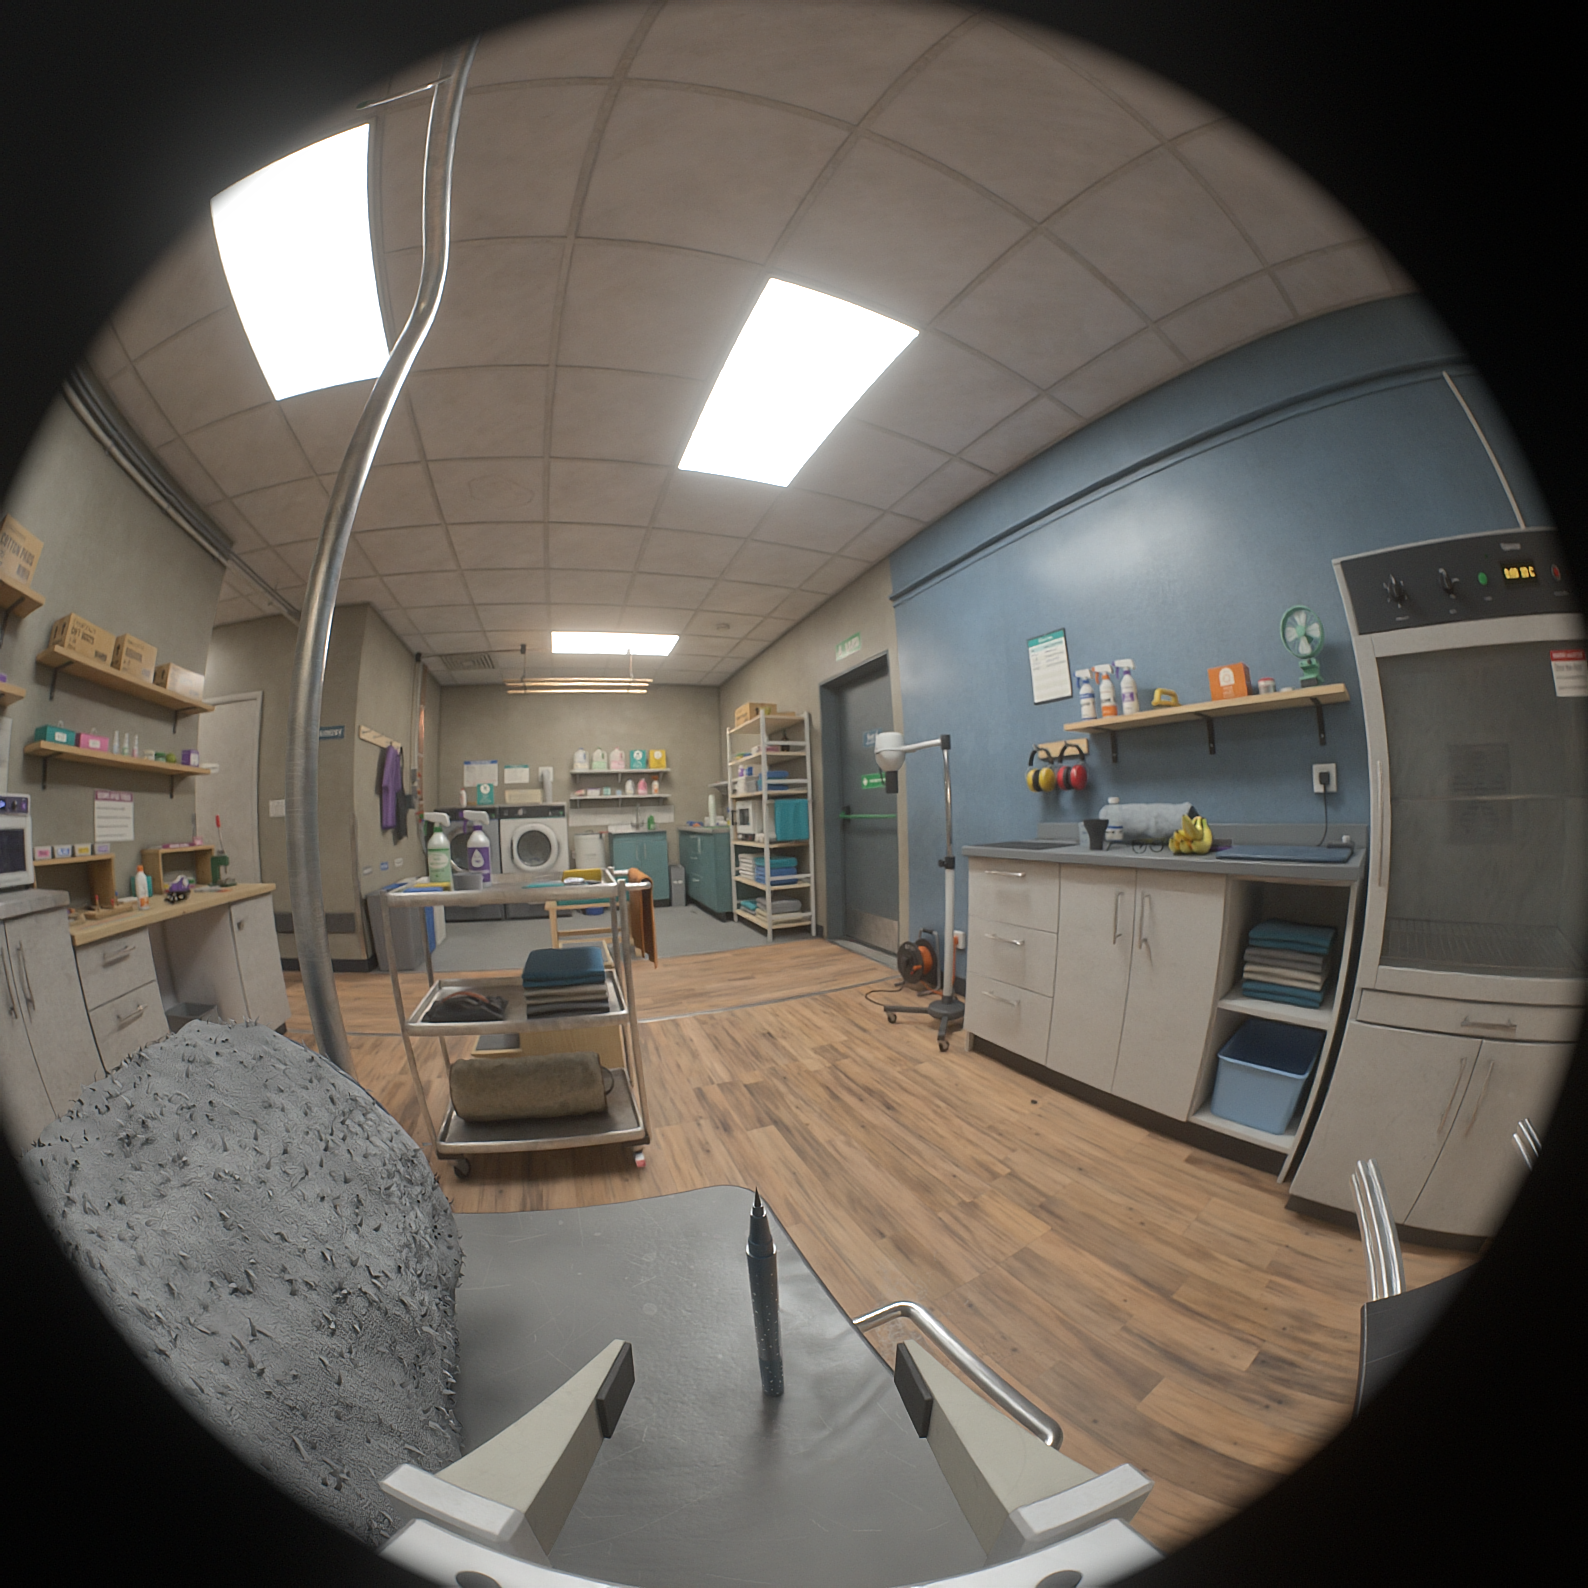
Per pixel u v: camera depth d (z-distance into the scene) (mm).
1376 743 519
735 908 4954
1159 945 1188
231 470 1018
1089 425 1551
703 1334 183
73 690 500
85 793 640
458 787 5399
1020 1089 1596
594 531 2619
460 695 5390
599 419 1671
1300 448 739
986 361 1326
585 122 307
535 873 1547
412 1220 129
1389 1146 331
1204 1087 1023
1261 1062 1037
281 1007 1645
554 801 5857
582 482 2118
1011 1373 488
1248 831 1227
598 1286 212
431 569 2653
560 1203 1076
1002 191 541
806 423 1803
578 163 454
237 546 1554
